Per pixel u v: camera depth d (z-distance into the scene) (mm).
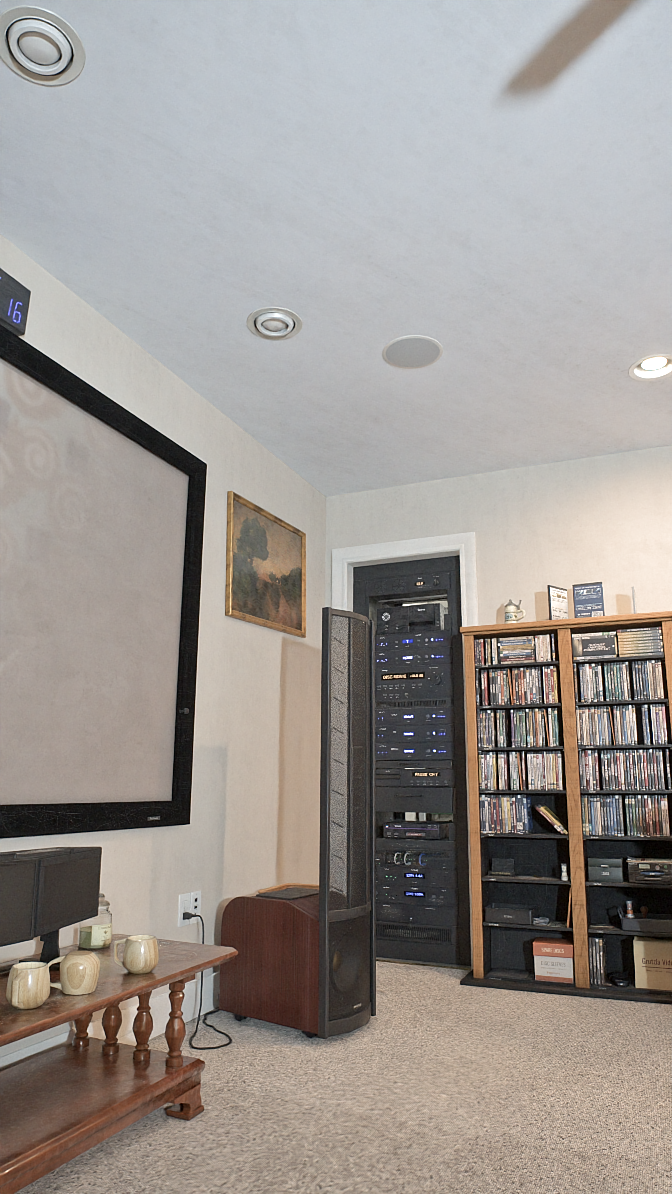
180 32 1609
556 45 1629
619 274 2406
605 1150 1731
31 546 2242
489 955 3401
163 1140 1783
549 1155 1714
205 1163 1675
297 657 3843
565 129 1856
